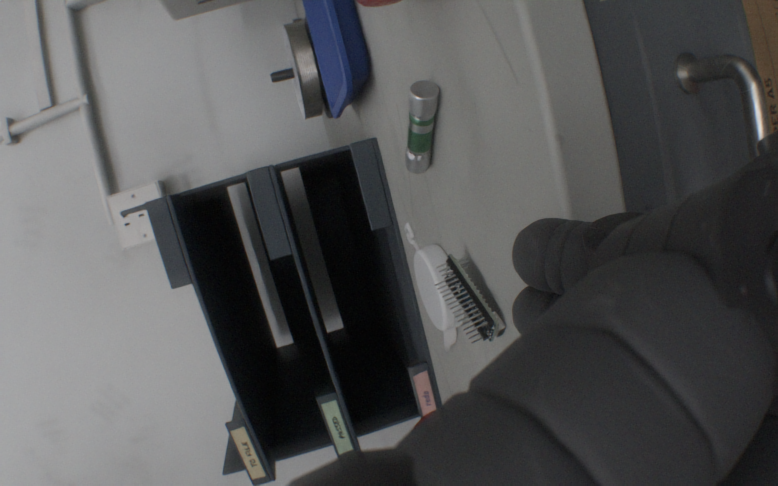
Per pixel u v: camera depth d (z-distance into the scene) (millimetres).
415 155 228
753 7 387
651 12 148
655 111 154
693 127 159
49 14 578
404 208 330
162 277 686
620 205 134
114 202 620
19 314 634
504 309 197
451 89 185
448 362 330
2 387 638
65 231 638
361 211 522
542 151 132
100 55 612
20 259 624
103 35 608
